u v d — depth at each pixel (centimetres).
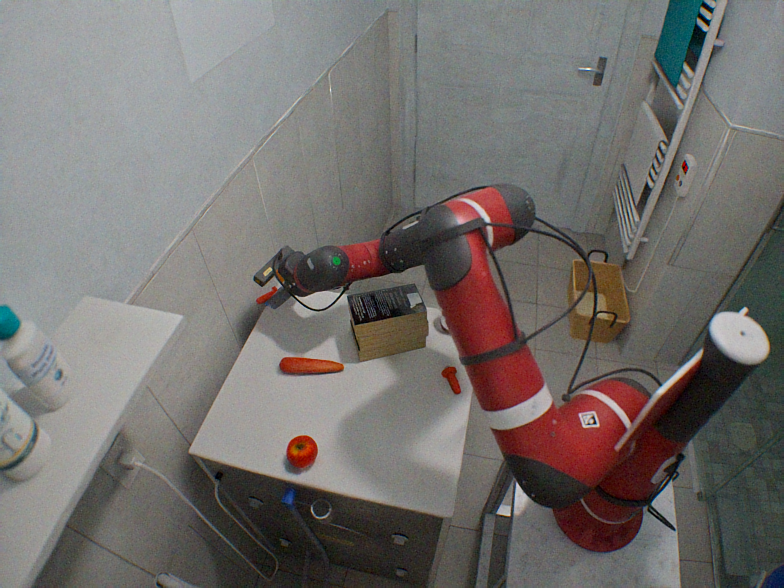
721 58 139.7
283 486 101.1
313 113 153.0
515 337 65.7
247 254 125.1
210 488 121.4
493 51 223.0
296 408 108.0
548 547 91.8
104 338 65.2
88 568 75.6
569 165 257.0
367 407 108.1
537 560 90.1
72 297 68.9
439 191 290.4
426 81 241.7
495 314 65.8
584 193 266.1
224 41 96.9
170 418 100.0
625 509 82.1
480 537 164.4
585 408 72.8
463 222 67.0
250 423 105.2
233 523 137.9
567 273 260.2
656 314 195.7
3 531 44.8
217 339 116.0
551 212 282.1
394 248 98.6
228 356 122.8
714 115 143.6
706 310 187.1
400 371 114.9
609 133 235.9
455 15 214.0
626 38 200.4
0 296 55.5
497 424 68.4
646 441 70.9
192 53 87.2
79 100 63.0
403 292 114.3
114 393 58.7
